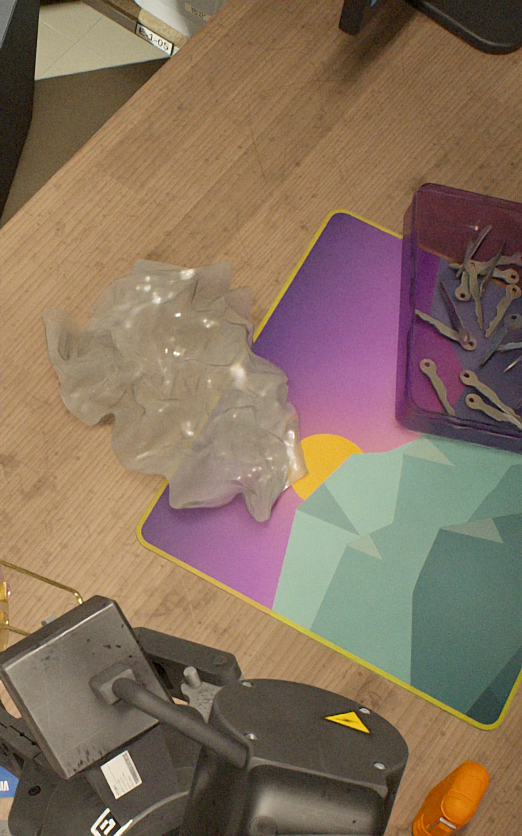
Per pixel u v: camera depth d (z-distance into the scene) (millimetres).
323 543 1011
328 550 1008
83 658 429
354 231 1128
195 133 1168
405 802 935
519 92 1197
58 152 2311
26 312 1088
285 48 1210
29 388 1060
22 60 2053
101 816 463
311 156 1161
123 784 442
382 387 1067
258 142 1166
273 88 1190
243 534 1012
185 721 387
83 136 2327
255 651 977
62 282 1101
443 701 963
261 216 1134
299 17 1225
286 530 1014
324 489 1029
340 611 989
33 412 1051
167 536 1009
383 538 1014
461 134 1176
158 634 570
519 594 998
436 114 1184
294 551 1007
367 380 1069
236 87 1190
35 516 1015
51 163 2301
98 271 1106
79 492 1024
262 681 434
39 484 1026
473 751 951
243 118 1176
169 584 996
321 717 416
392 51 1212
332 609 989
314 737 403
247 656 975
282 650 978
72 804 478
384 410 1059
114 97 2364
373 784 381
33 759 527
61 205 1132
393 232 1128
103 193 1139
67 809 479
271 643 980
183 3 1978
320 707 424
